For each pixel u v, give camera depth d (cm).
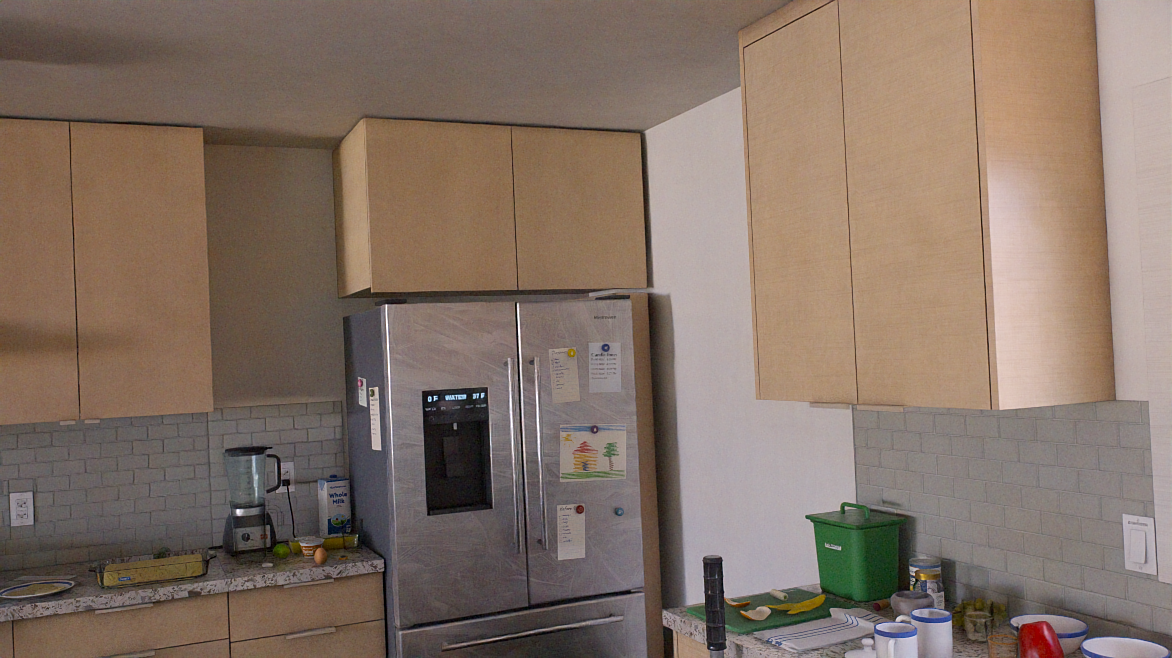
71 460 356.2
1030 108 200.4
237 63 280.5
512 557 342.5
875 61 222.6
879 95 221.8
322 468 392.2
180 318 342.8
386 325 327.6
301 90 311.0
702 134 352.2
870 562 254.5
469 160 358.4
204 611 316.6
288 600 327.3
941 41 204.6
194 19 243.7
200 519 373.2
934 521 255.0
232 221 382.4
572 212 374.4
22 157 324.8
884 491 271.6
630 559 361.0
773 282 260.5
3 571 346.3
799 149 248.6
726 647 220.6
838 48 233.9
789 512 312.9
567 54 285.9
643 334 385.0
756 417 327.6
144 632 309.3
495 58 286.6
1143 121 198.5
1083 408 214.0
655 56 291.7
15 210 323.4
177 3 232.5
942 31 204.2
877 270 224.3
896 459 266.9
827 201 239.4
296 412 388.8
